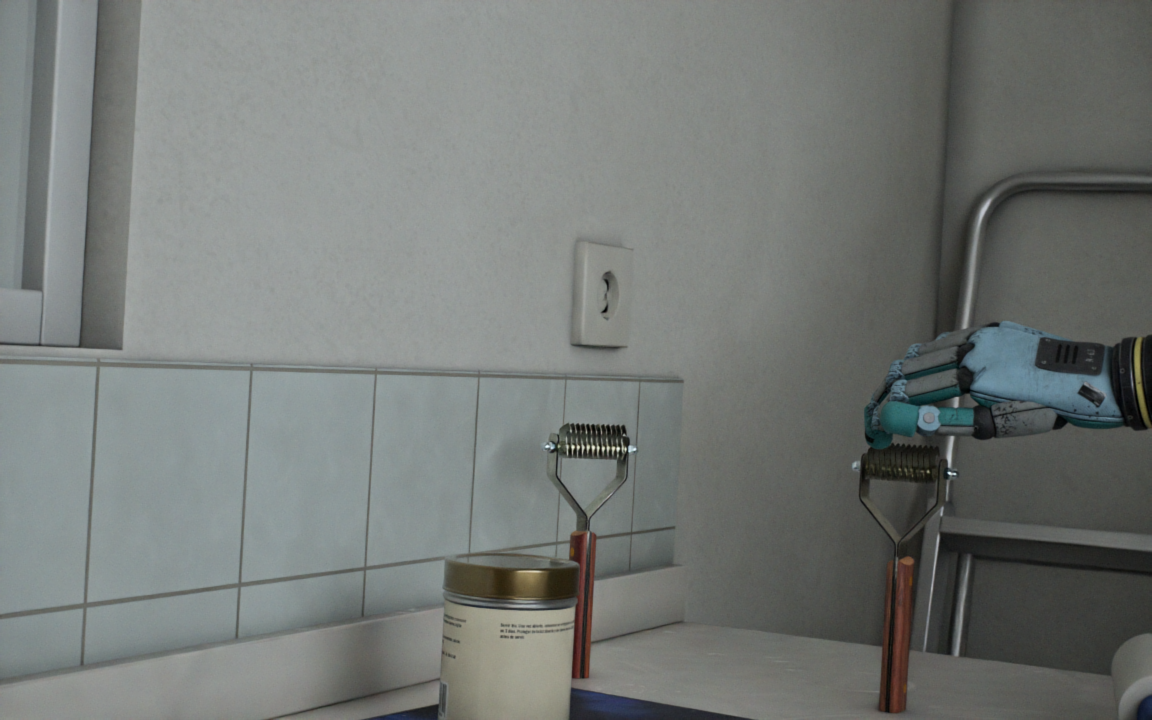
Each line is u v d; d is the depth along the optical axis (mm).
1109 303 2199
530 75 1390
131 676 1009
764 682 1347
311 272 1163
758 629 1837
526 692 1046
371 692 1213
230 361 1098
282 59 1127
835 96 1950
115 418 1008
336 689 1178
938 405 2294
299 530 1159
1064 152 2228
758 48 1765
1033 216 2244
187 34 1050
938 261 2289
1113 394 1159
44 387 960
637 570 1577
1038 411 1167
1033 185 2225
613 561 1542
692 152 1647
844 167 1984
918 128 2195
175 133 1045
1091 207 2212
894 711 1253
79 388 982
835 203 1966
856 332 2043
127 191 1017
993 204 2245
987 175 2272
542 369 1428
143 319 1029
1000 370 1171
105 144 1025
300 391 1153
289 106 1135
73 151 1017
